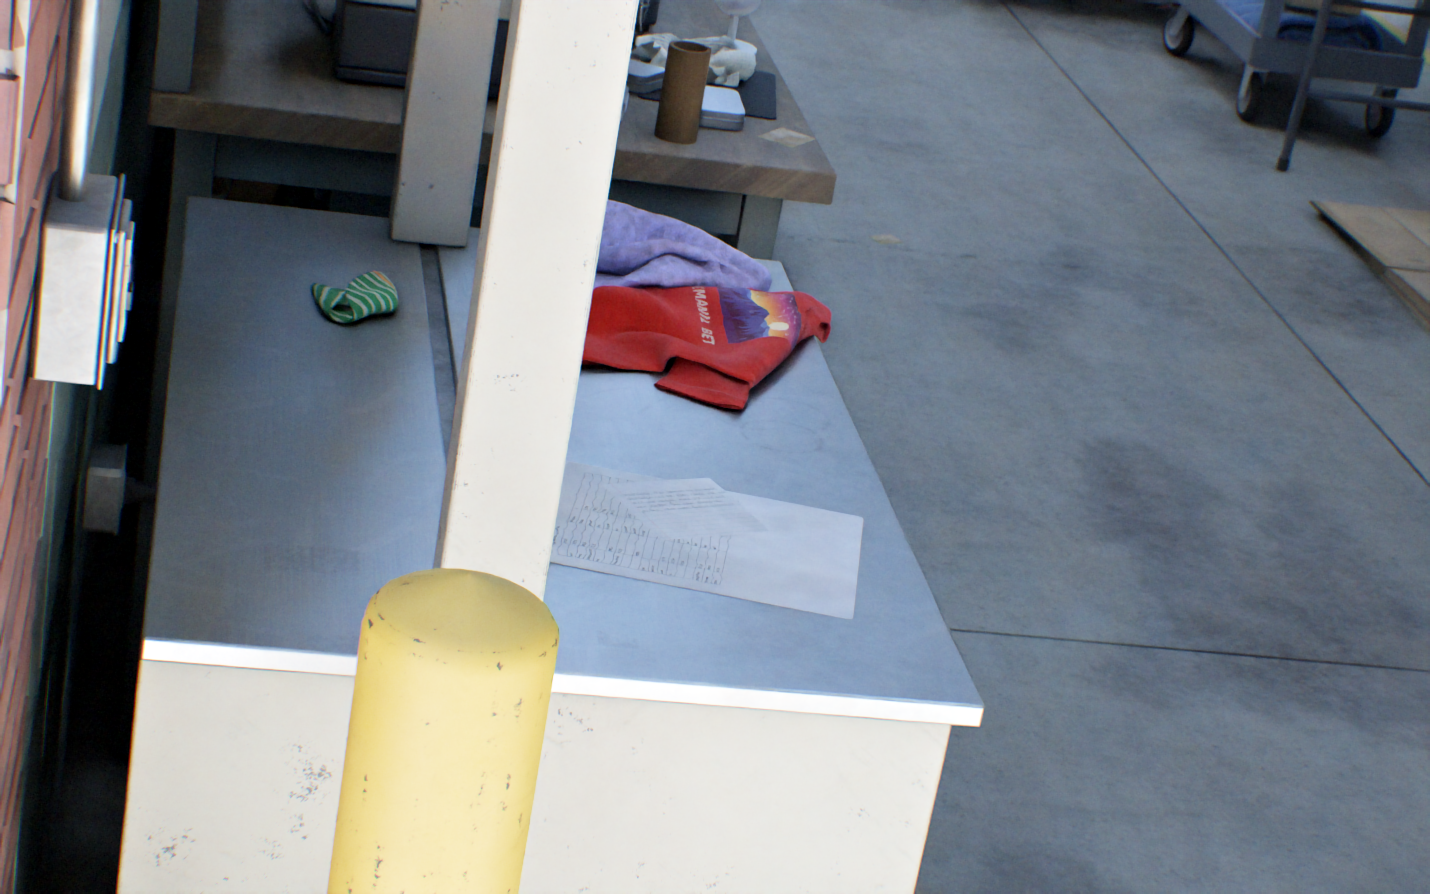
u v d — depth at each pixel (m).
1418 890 3.650
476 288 2.006
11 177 1.378
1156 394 5.225
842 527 2.424
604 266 2.842
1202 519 4.698
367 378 2.560
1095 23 7.985
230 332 2.608
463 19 2.829
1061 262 5.874
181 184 3.123
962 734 3.843
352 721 1.614
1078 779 3.778
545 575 2.078
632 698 2.113
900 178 6.246
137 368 4.545
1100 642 4.192
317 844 2.139
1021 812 3.668
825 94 6.797
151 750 2.087
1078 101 7.137
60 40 1.672
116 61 2.761
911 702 2.147
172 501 2.255
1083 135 6.840
